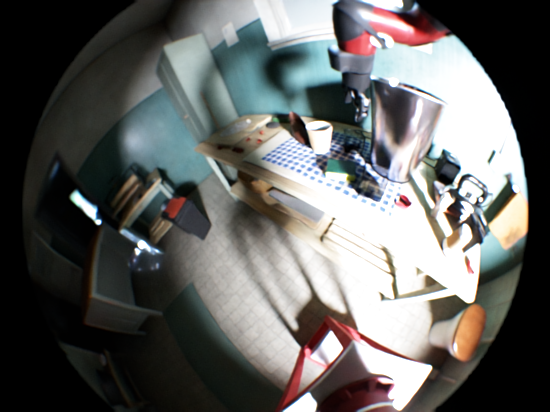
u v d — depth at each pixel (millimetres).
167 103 1171
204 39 543
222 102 1121
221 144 855
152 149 1350
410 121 196
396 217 323
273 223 1394
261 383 579
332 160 463
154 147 1359
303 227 1046
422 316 526
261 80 795
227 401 449
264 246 1280
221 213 1650
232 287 1124
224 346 814
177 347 815
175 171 1762
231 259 1282
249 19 326
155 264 1473
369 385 107
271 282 1082
